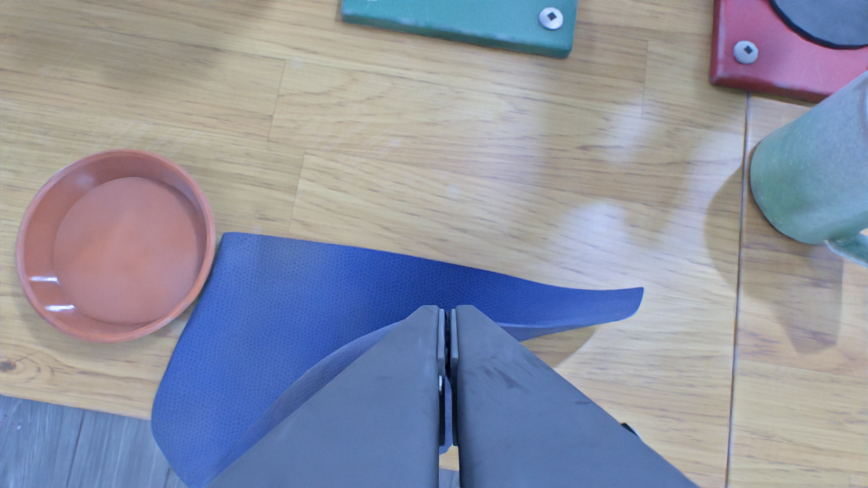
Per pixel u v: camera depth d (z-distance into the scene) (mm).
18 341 392
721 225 427
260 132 427
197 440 377
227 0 447
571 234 421
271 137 427
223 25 443
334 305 403
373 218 418
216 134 426
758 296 418
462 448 81
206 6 445
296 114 431
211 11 444
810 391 406
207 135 425
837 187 355
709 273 420
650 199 429
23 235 378
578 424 79
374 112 434
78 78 430
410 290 408
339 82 437
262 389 390
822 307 418
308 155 425
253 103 431
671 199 429
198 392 383
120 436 1275
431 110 436
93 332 370
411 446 75
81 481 1254
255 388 390
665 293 415
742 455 396
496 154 431
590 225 423
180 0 445
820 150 357
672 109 443
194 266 400
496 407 85
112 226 403
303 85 436
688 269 419
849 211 364
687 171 434
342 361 221
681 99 445
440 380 104
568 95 442
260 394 389
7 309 396
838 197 360
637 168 433
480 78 442
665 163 435
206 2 446
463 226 419
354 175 424
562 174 430
